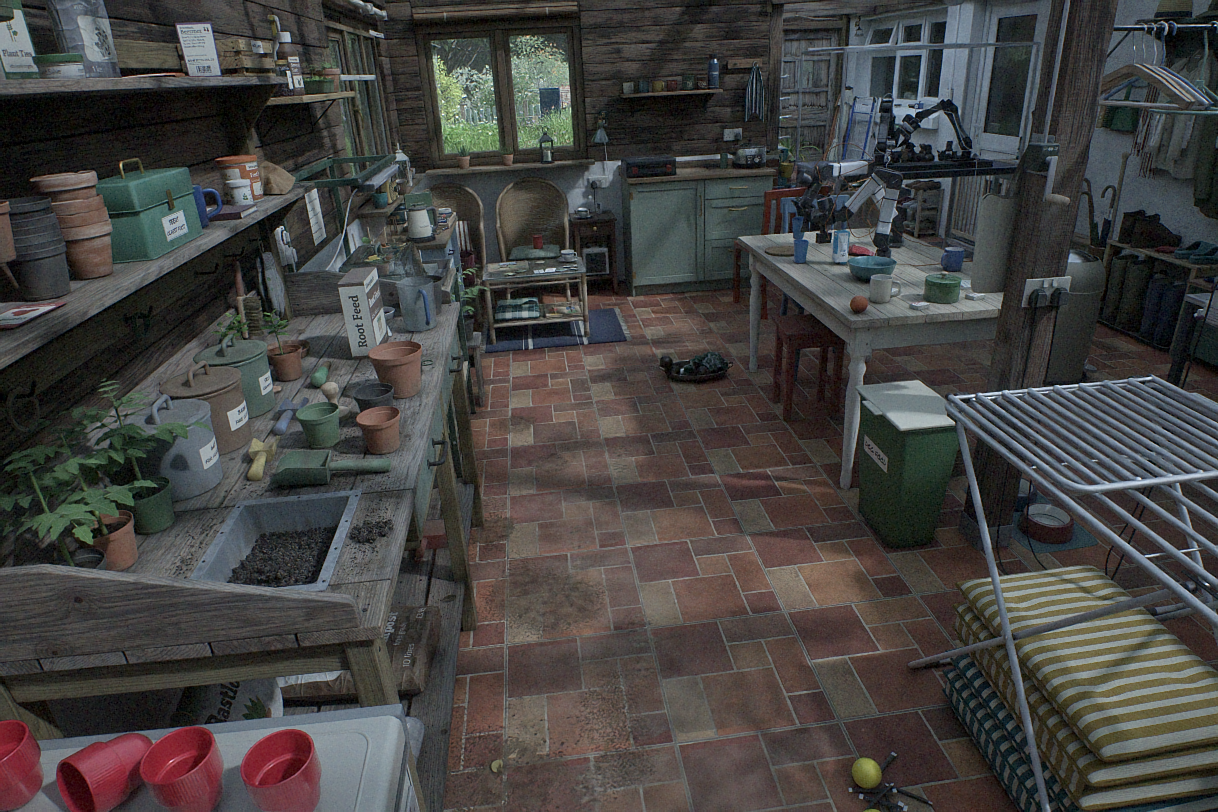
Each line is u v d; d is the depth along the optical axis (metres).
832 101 8.902
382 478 1.450
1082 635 1.624
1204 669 1.511
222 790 0.848
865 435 2.675
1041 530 2.597
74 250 1.204
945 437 2.416
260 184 2.006
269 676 1.095
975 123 6.530
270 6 2.709
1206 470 1.374
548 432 3.618
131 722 1.451
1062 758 1.482
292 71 2.475
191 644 1.035
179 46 1.831
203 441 1.404
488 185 5.664
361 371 1.994
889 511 2.565
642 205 5.386
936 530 2.712
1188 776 1.441
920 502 2.535
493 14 5.116
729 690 2.067
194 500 1.406
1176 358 2.799
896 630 2.248
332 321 2.436
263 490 1.429
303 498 1.390
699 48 5.427
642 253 5.535
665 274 5.624
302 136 2.991
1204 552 2.498
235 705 1.431
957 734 1.885
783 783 1.785
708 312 5.250
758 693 2.051
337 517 1.405
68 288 1.150
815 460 3.236
